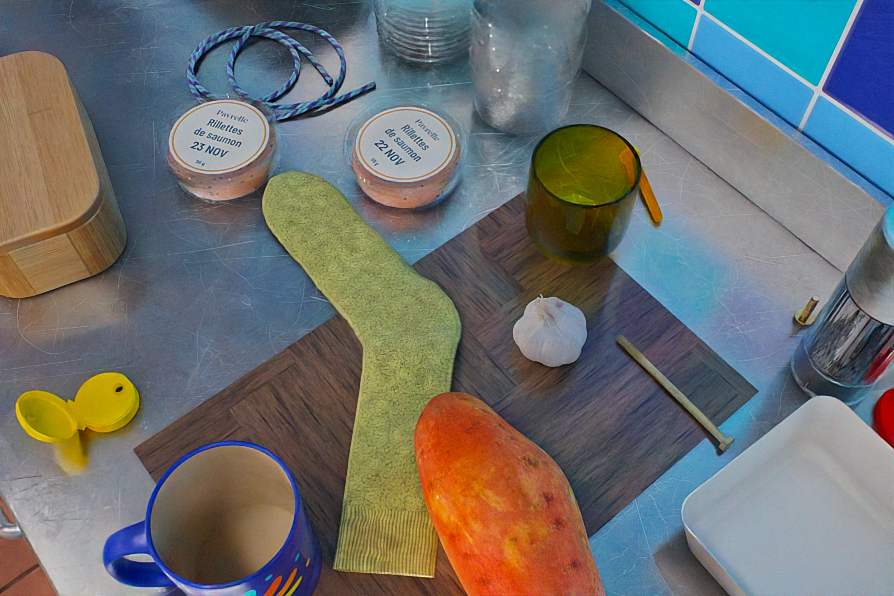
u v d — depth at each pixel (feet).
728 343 2.109
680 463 1.948
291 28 2.703
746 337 2.118
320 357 2.087
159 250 2.260
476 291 2.184
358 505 1.869
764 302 2.170
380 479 1.896
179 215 2.320
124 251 2.259
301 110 2.502
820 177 2.099
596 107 2.522
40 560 1.840
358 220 2.279
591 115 2.506
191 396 2.040
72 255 2.127
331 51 2.649
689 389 2.039
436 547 1.832
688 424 1.992
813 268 2.224
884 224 1.627
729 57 2.178
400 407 1.989
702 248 2.258
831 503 1.895
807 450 1.954
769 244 2.264
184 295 2.187
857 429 1.847
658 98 2.404
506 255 2.242
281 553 1.510
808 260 2.237
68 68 2.614
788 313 2.153
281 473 1.644
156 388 2.051
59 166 2.131
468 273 2.213
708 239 2.273
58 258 2.116
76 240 2.096
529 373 2.062
